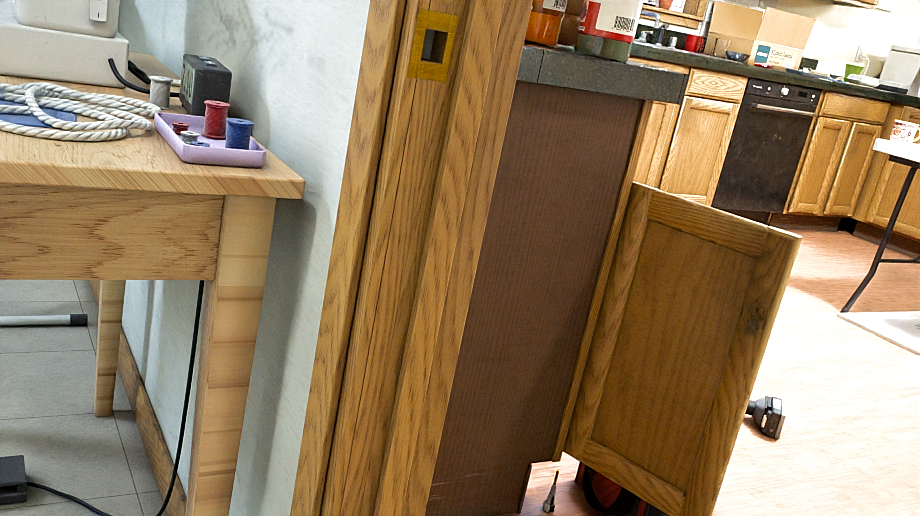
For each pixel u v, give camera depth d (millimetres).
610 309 1637
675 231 1535
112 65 1204
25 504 1481
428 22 760
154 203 890
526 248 1513
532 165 1456
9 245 838
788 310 3543
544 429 1697
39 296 2293
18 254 845
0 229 829
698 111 4466
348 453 888
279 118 1063
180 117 1031
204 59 1144
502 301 1530
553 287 1576
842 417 2553
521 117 1411
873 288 4201
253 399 1137
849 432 2457
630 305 1614
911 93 5160
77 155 838
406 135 791
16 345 2012
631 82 1441
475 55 781
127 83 1202
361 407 875
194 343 1360
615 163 1541
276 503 1051
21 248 845
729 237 1458
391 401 891
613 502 1766
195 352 1411
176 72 1563
